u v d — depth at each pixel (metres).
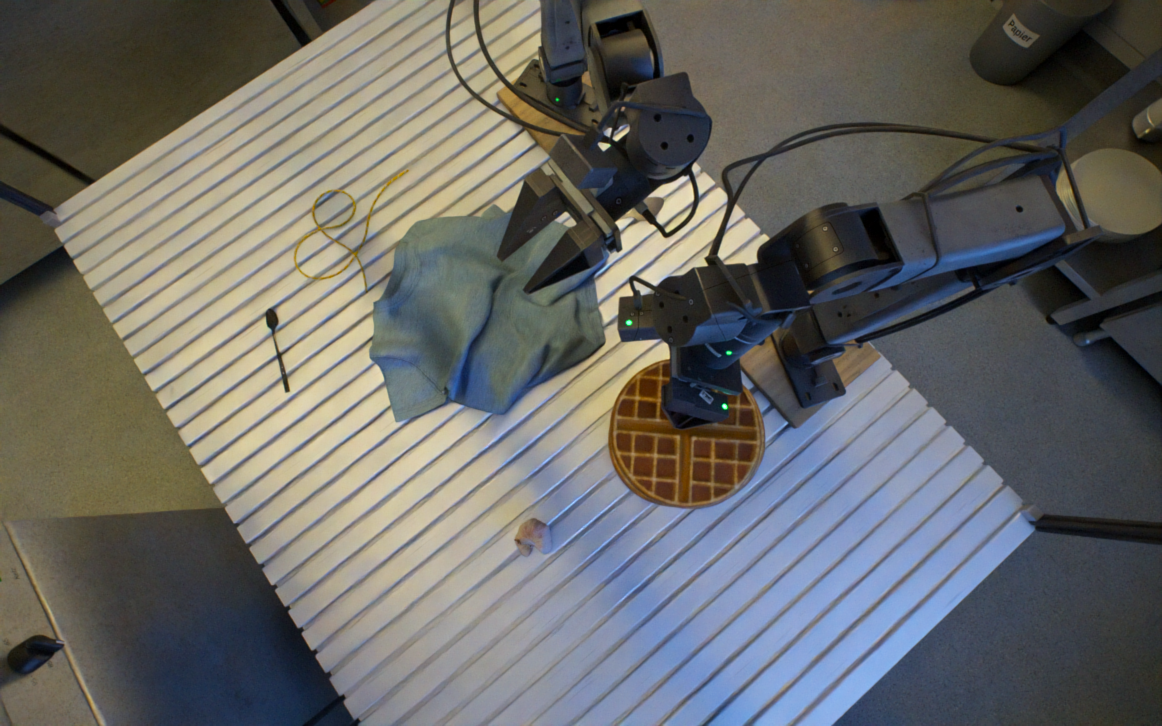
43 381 1.691
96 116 1.421
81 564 0.762
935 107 1.819
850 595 0.825
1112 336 1.468
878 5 1.918
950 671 1.436
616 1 0.520
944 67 1.853
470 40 1.075
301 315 0.966
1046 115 1.800
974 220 0.445
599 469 0.878
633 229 0.972
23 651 0.610
